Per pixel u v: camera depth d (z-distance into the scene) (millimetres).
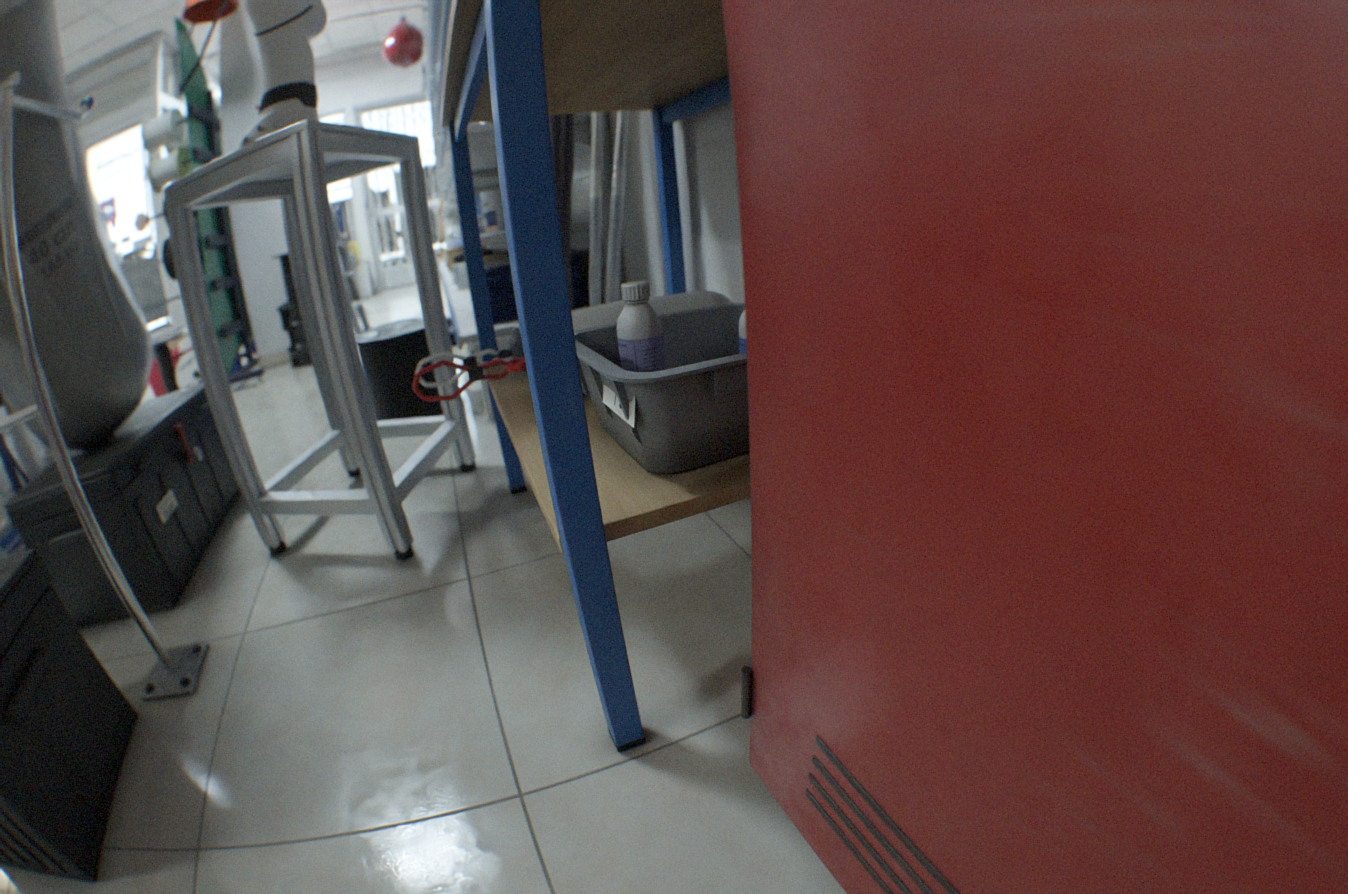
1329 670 52
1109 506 120
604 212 1494
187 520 917
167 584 768
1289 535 68
